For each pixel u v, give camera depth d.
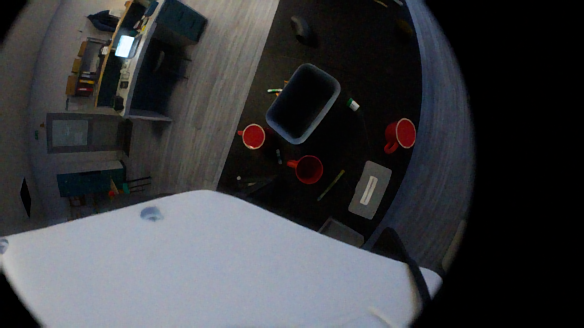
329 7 0.335
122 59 1.567
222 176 0.695
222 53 1.545
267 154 0.568
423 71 0.347
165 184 2.287
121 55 1.385
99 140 2.957
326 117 0.434
